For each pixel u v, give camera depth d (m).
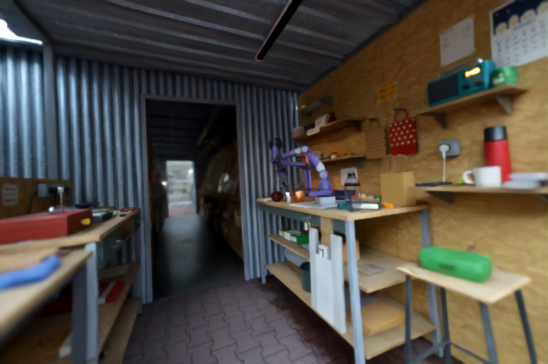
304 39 1.823
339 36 1.825
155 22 1.546
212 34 1.683
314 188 2.134
